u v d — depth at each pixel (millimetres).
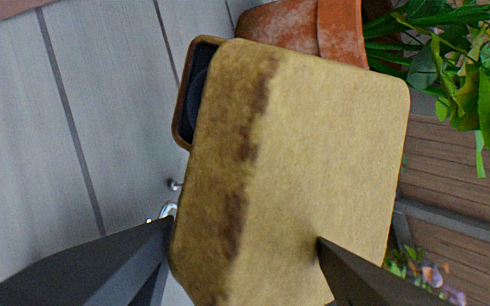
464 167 2038
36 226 193
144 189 248
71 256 75
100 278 66
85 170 219
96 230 217
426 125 2144
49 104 210
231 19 364
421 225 2309
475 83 199
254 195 80
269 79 82
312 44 275
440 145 2109
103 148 231
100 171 226
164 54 285
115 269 71
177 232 95
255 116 82
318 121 94
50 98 211
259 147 80
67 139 214
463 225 2047
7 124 191
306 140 91
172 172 270
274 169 84
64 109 216
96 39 241
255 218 81
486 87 190
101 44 243
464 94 198
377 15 332
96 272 69
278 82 82
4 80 194
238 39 105
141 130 255
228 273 79
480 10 204
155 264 92
